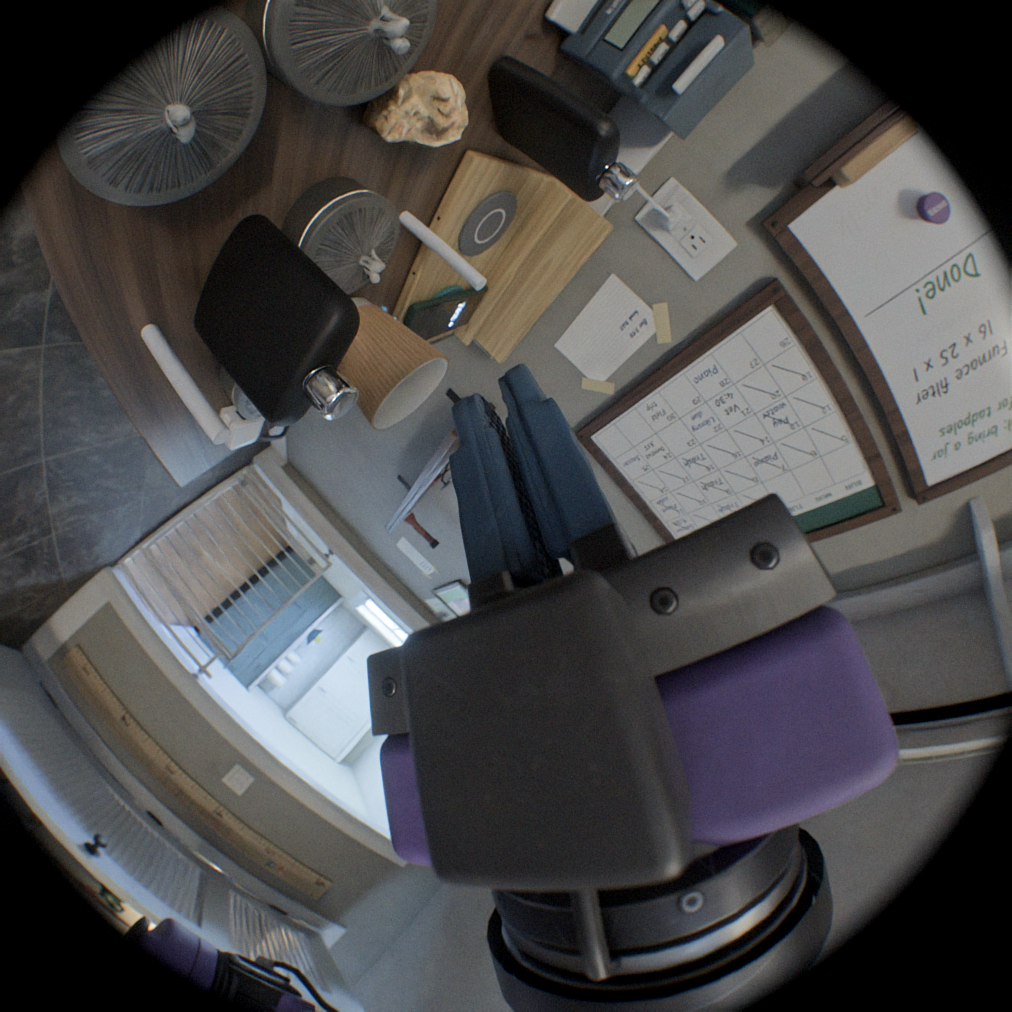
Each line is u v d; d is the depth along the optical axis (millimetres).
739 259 307
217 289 159
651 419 499
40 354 422
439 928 1022
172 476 271
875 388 273
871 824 433
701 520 548
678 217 297
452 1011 569
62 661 873
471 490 96
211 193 118
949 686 223
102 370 139
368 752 3456
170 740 1039
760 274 303
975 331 157
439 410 791
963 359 181
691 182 281
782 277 289
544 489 84
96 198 70
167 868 613
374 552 1802
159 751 982
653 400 478
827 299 261
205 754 1095
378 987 760
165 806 888
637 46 124
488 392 672
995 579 203
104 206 76
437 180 232
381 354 280
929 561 315
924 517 300
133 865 481
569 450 84
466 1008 571
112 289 111
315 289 151
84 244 81
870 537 373
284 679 3352
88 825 454
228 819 1004
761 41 120
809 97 144
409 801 55
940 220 123
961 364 186
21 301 307
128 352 148
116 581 1148
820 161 158
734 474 465
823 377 311
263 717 2560
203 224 129
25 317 336
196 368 209
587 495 76
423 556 1409
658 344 433
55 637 887
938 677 246
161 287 138
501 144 234
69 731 758
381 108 127
